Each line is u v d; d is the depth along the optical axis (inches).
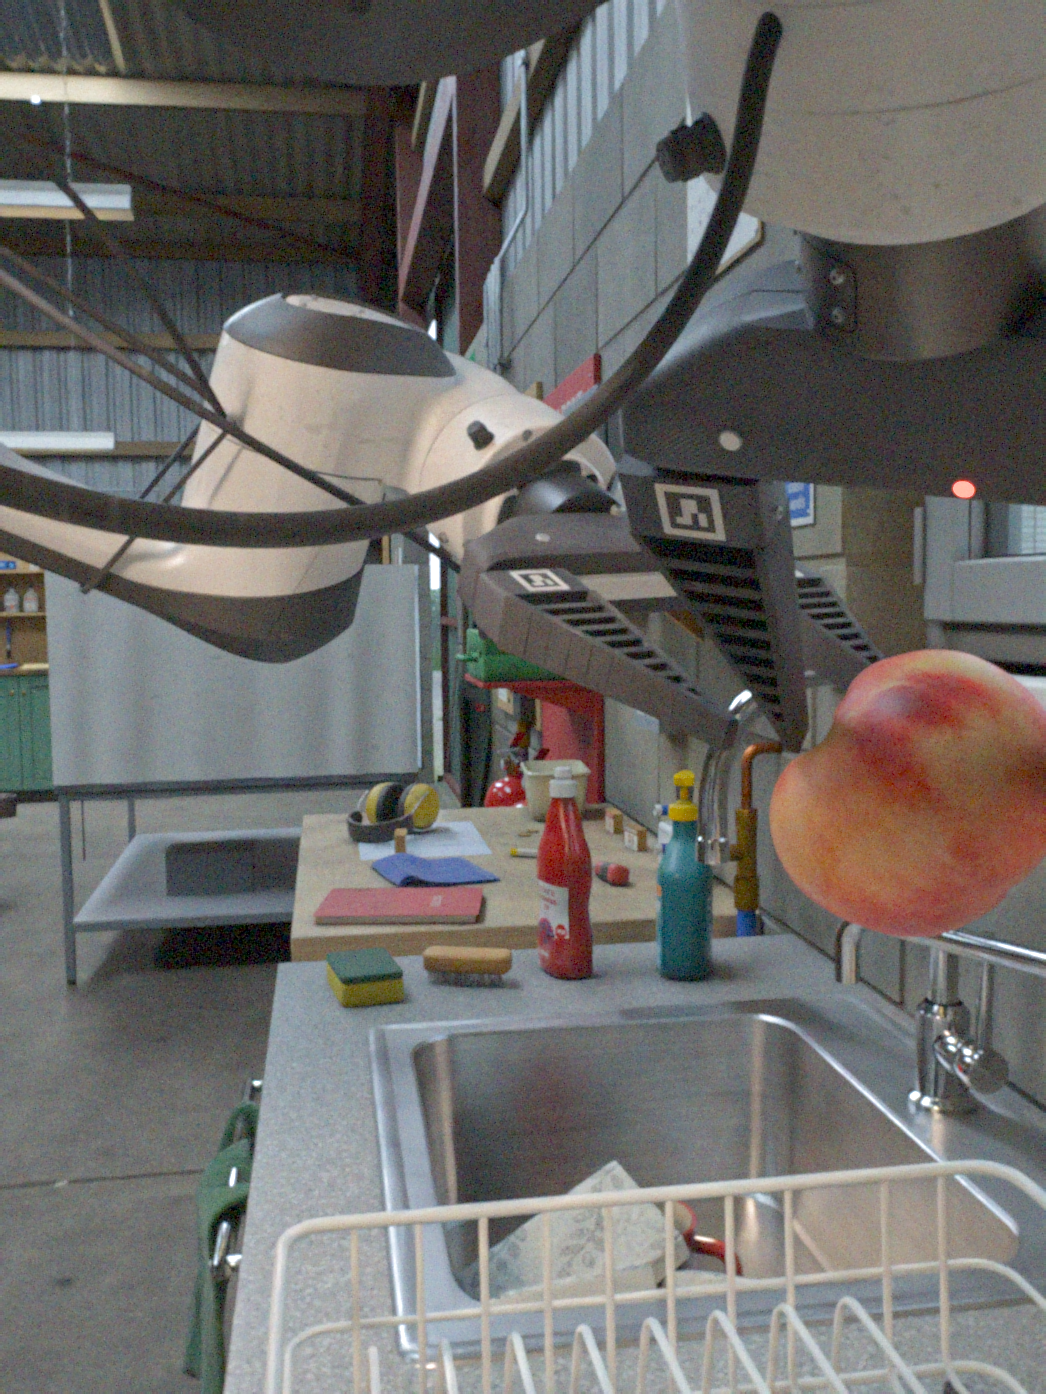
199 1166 114.41
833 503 53.31
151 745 168.43
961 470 11.13
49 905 214.69
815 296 10.38
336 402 22.54
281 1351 18.54
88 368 426.35
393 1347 26.71
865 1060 42.53
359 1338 22.49
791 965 53.88
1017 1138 36.30
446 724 353.88
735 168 7.77
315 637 24.59
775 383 11.31
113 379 427.43
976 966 42.35
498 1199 45.99
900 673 15.08
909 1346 26.49
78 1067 139.30
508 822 89.32
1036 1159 34.94
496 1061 45.97
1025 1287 23.45
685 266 73.70
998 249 9.44
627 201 87.75
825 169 8.45
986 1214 32.65
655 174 80.06
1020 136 8.03
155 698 168.04
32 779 325.00
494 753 164.16
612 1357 23.19
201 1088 132.79
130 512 5.54
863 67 7.83
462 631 199.16
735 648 14.83
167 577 23.85
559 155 151.55
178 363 430.70
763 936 58.53
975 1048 36.41
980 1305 27.86
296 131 369.51
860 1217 39.94
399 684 172.90
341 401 22.57
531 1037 46.17
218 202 396.72
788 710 15.36
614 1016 47.35
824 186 8.55
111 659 166.17
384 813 85.48
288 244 431.99
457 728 331.55
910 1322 27.37
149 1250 99.66
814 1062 44.08
